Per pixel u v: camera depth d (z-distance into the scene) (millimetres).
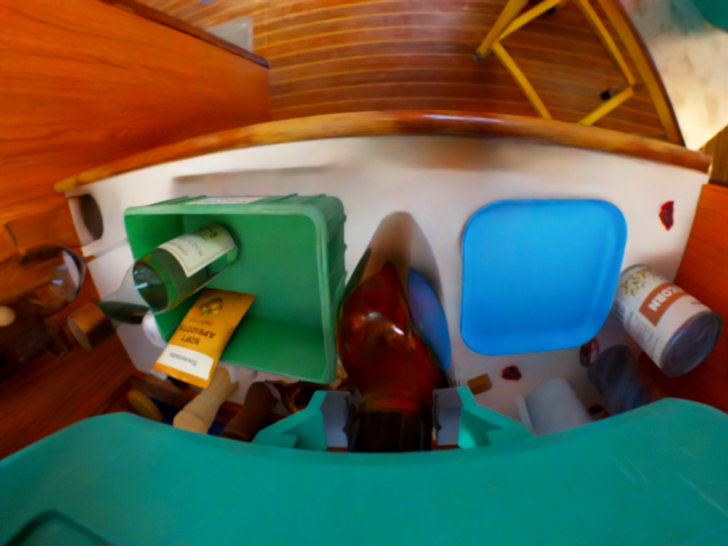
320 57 940
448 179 240
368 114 193
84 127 331
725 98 231
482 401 346
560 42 769
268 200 213
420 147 232
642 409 52
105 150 389
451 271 276
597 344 267
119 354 442
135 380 434
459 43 851
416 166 240
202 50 597
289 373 254
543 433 357
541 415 348
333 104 1017
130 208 206
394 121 191
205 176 270
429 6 802
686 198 197
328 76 971
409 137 230
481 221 249
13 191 225
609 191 216
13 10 156
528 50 813
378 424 85
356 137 228
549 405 338
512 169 227
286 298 314
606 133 166
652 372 252
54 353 256
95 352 382
